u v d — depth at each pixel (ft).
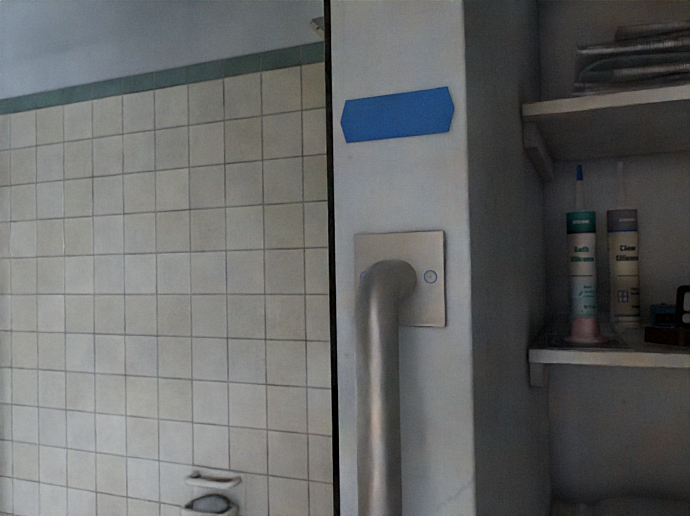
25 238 5.800
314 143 4.622
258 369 4.786
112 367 5.361
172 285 5.119
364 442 1.368
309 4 4.680
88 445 5.457
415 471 1.567
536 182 3.463
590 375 3.867
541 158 3.093
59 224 5.630
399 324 1.575
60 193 5.631
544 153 3.205
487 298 1.754
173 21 5.182
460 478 1.522
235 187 4.890
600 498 3.834
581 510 3.458
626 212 3.489
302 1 4.704
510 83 2.425
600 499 3.834
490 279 1.814
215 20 5.015
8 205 5.896
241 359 4.847
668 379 3.696
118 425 5.326
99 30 5.504
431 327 1.556
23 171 5.822
